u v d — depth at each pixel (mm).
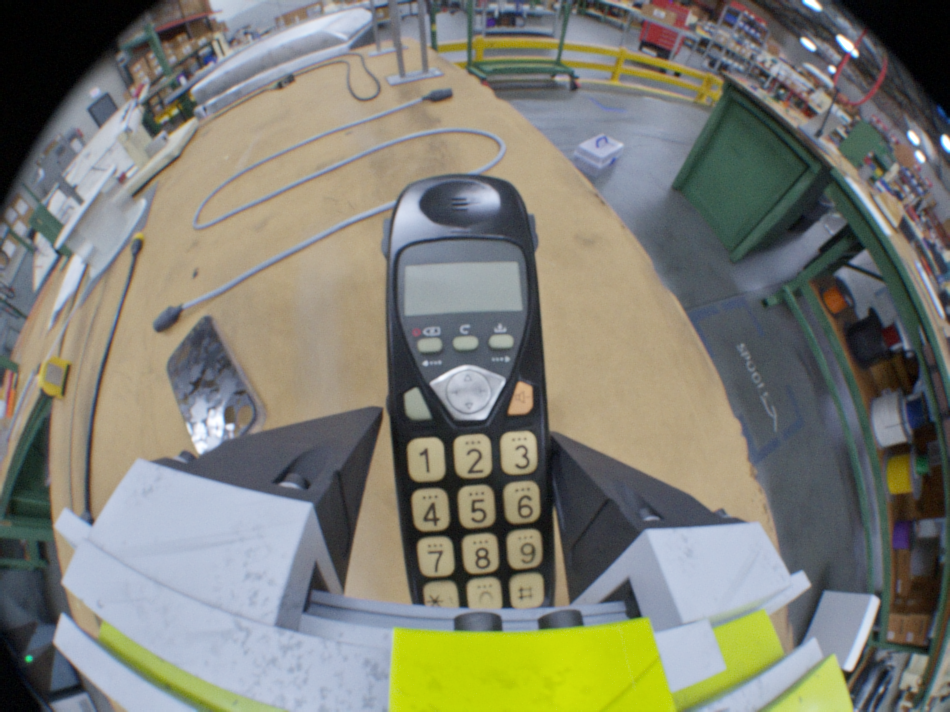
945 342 388
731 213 1240
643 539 56
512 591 94
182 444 198
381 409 103
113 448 188
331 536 55
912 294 421
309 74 390
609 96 1825
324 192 265
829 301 991
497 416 97
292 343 223
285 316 228
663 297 250
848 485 1127
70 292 231
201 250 246
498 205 100
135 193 301
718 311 1282
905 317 502
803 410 1202
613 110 1735
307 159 282
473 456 94
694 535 57
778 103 643
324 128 303
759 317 1304
